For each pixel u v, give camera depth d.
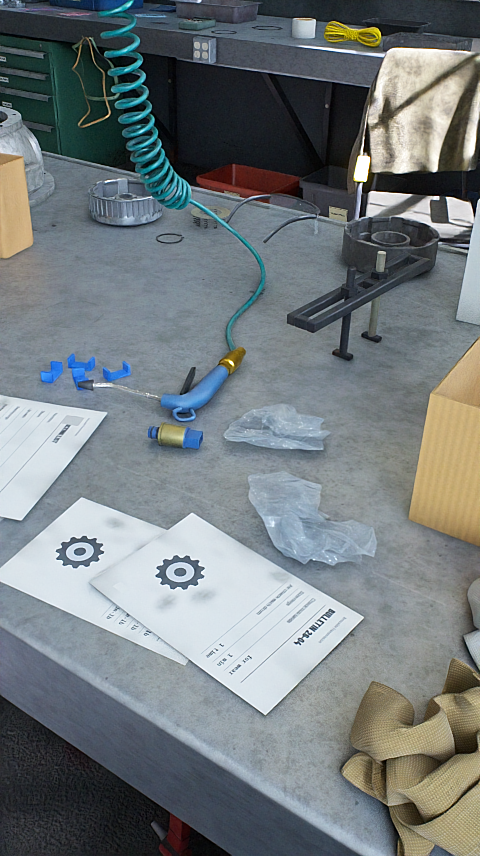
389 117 3.169
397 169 3.238
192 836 1.498
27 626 0.717
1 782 1.580
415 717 0.646
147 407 1.028
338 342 1.191
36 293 1.312
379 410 1.035
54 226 1.576
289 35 3.867
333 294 1.094
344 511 0.862
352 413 1.027
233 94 4.859
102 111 4.918
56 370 1.096
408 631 0.722
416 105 3.143
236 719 0.641
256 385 1.081
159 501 0.869
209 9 4.204
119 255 1.459
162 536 0.816
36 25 4.387
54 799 1.553
